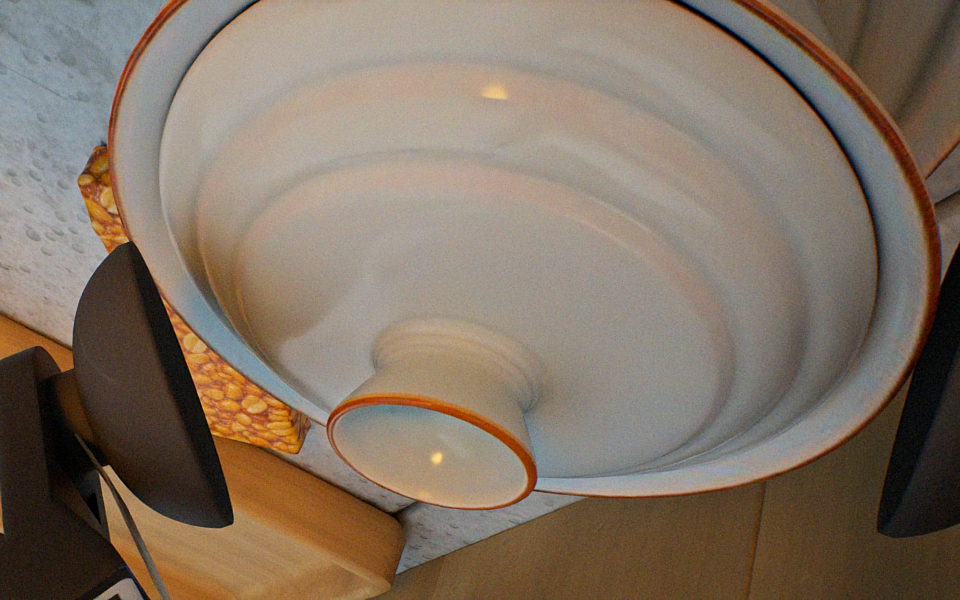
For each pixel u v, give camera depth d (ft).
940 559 0.493
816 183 0.274
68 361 1.086
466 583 1.106
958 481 0.271
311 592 1.343
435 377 0.339
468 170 0.300
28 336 1.082
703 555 0.729
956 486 0.272
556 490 0.514
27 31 0.681
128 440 0.361
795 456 0.406
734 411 0.353
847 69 0.242
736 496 0.722
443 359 0.348
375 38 0.295
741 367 0.330
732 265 0.295
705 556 0.726
